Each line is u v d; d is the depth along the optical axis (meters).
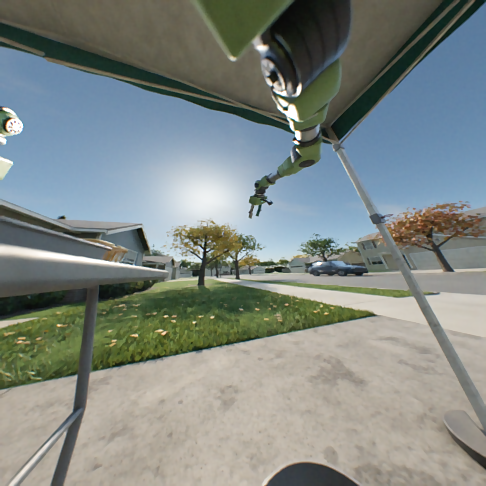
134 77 0.741
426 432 0.493
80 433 0.541
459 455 0.430
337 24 0.181
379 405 0.597
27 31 0.653
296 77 0.219
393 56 0.782
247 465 0.430
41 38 0.661
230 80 0.860
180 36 0.701
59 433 0.310
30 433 0.550
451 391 0.647
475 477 0.384
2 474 0.435
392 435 0.489
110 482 0.407
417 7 0.643
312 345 1.097
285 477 0.277
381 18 0.679
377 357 0.915
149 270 0.359
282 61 0.203
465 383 0.487
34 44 0.632
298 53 0.193
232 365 0.902
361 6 0.661
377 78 0.799
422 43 0.678
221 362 0.938
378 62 0.808
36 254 0.107
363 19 0.690
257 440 0.492
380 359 0.893
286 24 0.180
